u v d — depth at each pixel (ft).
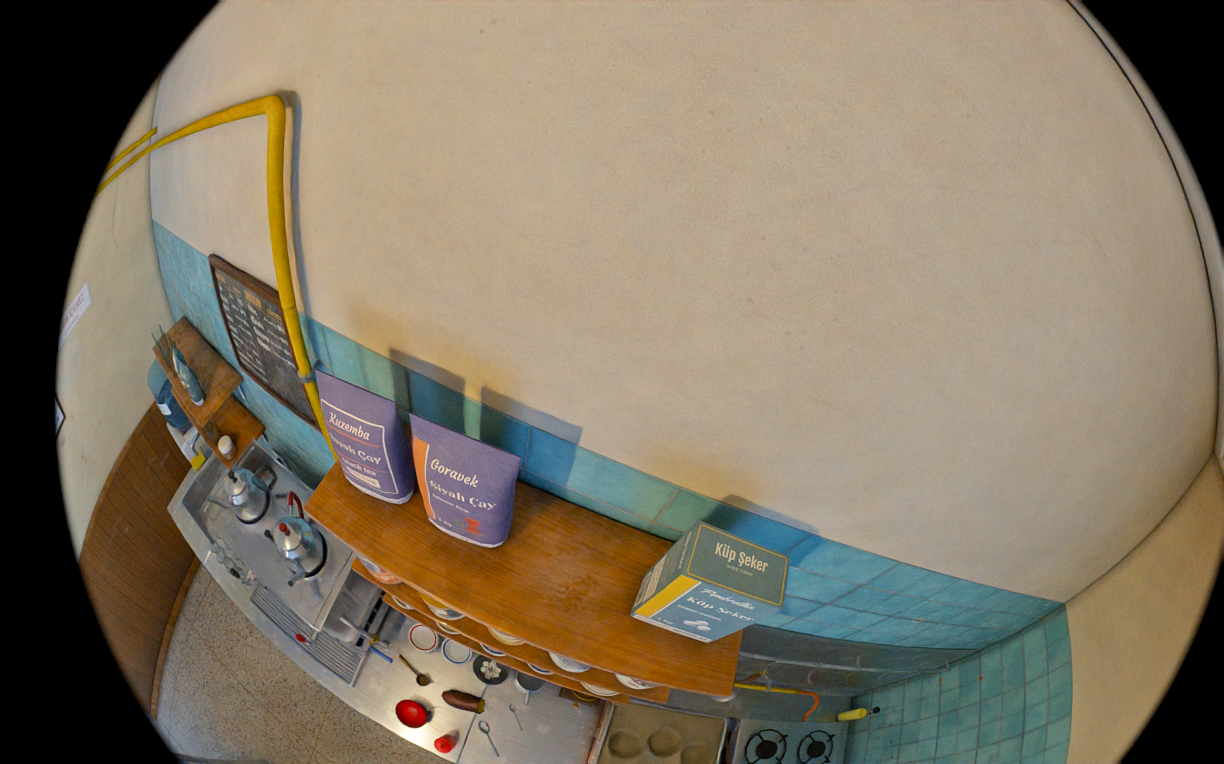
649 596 1.450
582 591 1.624
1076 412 0.900
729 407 1.330
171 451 2.903
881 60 0.531
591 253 1.078
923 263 0.847
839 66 0.583
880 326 1.006
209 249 1.373
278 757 2.037
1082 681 1.063
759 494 1.587
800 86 0.651
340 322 1.504
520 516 1.772
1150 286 0.423
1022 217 0.632
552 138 0.864
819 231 0.888
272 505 2.413
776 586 1.270
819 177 0.796
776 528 1.713
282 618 2.651
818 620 2.381
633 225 0.998
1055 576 1.631
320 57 0.605
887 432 1.236
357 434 1.217
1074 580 1.640
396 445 1.316
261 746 1.931
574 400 1.470
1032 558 1.531
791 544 1.779
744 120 0.749
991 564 1.632
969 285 0.831
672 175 0.885
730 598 1.236
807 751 3.387
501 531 1.500
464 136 0.879
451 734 2.770
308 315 1.533
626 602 1.651
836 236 0.883
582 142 0.863
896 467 1.328
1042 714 1.304
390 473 1.374
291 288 1.286
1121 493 0.996
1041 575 1.643
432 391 1.638
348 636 2.517
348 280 1.322
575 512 1.887
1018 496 1.255
